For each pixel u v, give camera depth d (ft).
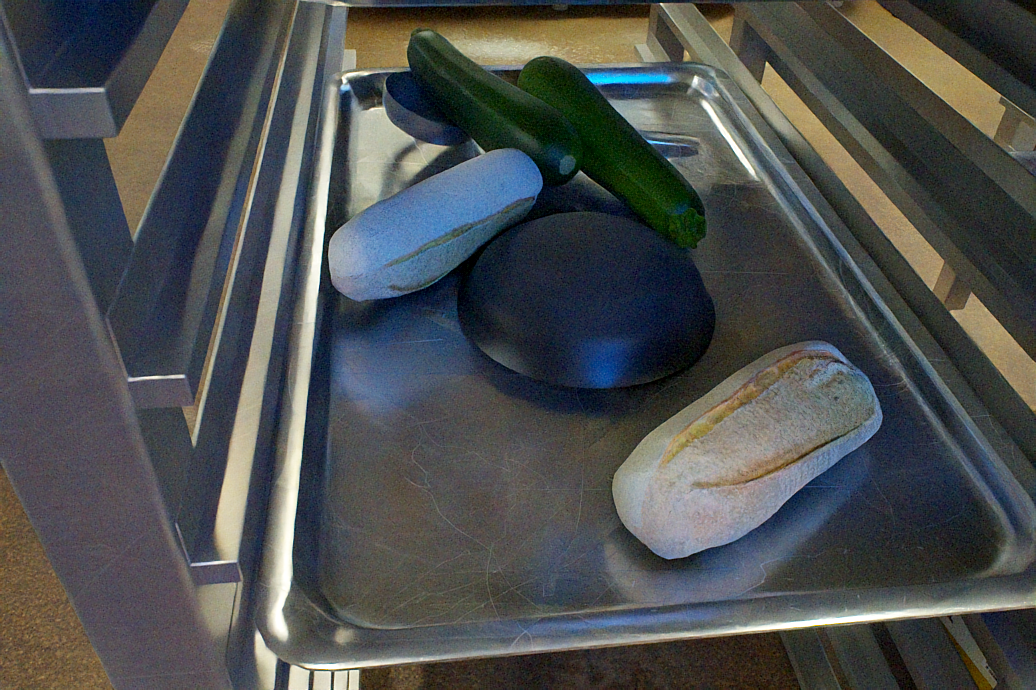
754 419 1.205
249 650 0.992
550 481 1.267
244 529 0.845
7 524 3.114
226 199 0.875
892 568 1.162
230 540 0.829
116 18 0.617
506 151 1.667
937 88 6.430
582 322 1.414
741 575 1.147
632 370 1.427
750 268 1.713
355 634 1.000
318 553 1.147
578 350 1.409
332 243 1.484
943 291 3.982
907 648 1.531
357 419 1.357
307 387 1.325
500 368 1.460
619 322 1.417
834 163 5.454
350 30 7.064
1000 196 1.287
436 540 1.179
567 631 1.010
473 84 1.896
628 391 1.423
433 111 2.145
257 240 1.225
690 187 1.735
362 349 1.490
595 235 1.573
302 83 1.671
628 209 1.879
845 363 1.341
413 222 1.493
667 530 1.119
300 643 0.990
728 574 1.148
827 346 1.331
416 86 2.153
